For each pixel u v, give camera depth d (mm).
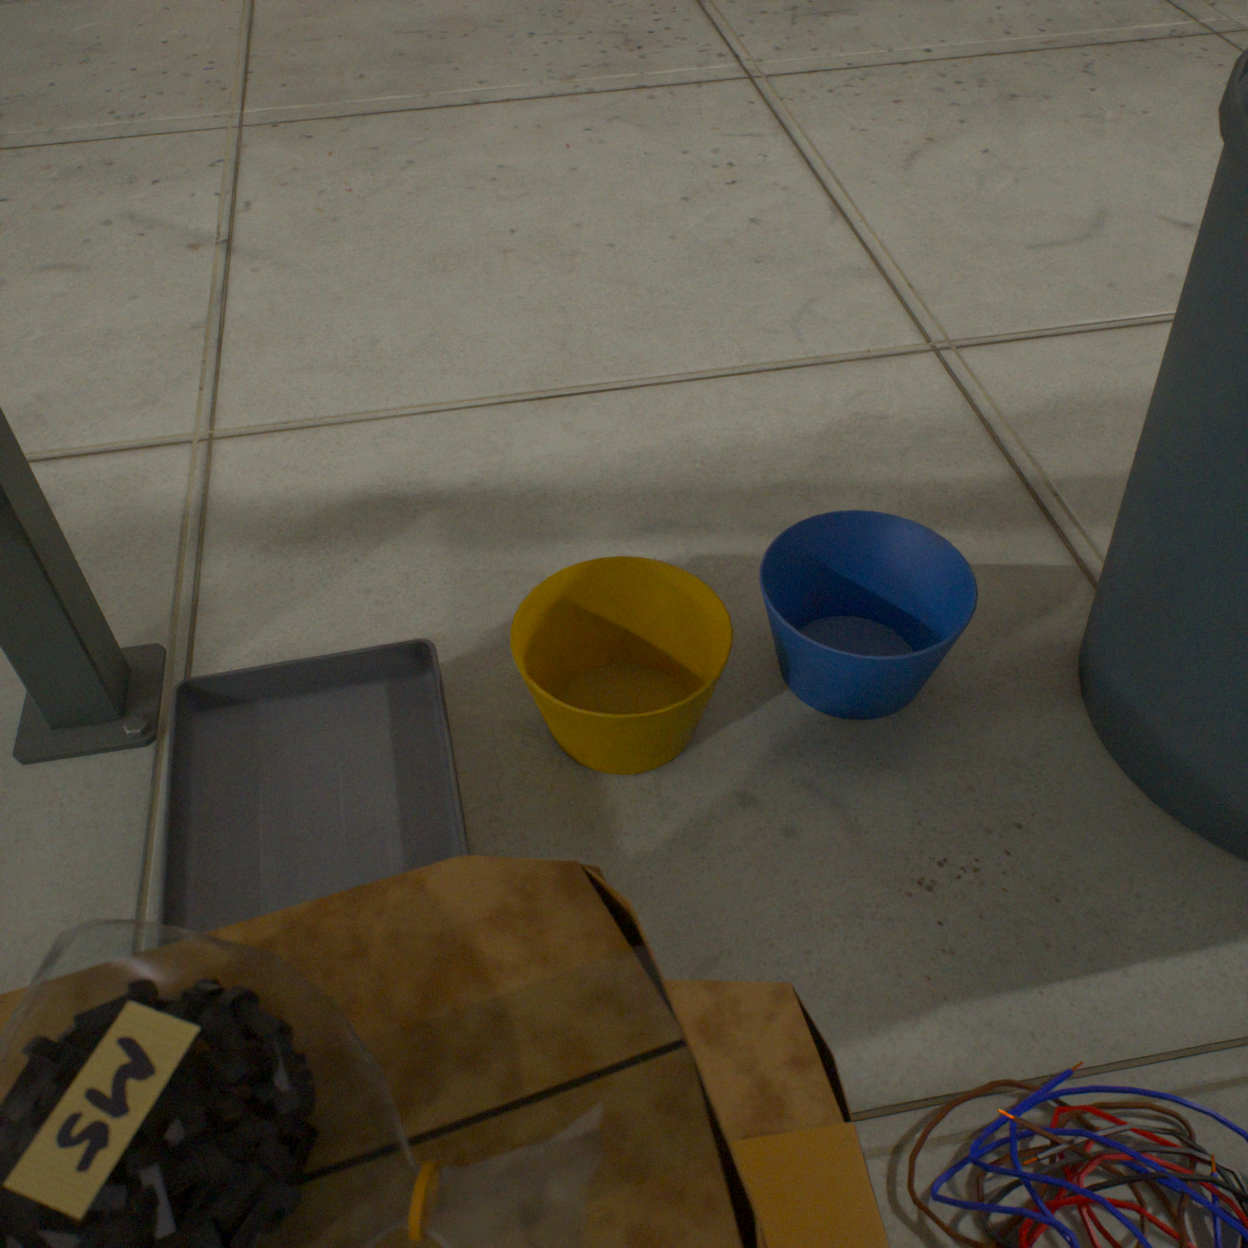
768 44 1210
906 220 942
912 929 503
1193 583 461
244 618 644
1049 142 1035
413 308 865
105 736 583
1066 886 516
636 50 1207
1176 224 927
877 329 831
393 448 748
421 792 555
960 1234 419
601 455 738
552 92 1137
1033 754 567
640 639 601
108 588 663
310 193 999
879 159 1019
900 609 614
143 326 857
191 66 1205
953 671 605
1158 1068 459
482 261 911
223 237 948
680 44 1216
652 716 508
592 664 607
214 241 945
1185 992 480
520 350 823
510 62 1193
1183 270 878
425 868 291
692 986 361
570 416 767
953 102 1099
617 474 724
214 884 523
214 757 573
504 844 538
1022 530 679
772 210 958
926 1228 420
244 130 1092
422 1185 222
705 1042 349
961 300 855
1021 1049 465
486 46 1225
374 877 524
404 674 603
